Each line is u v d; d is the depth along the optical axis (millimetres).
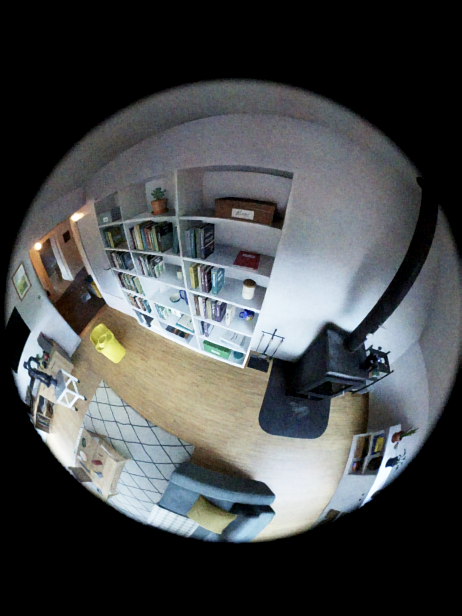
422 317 606
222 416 1377
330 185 511
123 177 712
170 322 1669
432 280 355
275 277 1125
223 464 962
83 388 1131
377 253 637
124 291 1608
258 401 1525
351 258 770
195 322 1431
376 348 1184
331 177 469
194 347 1870
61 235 1685
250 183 663
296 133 320
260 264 891
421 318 621
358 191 441
